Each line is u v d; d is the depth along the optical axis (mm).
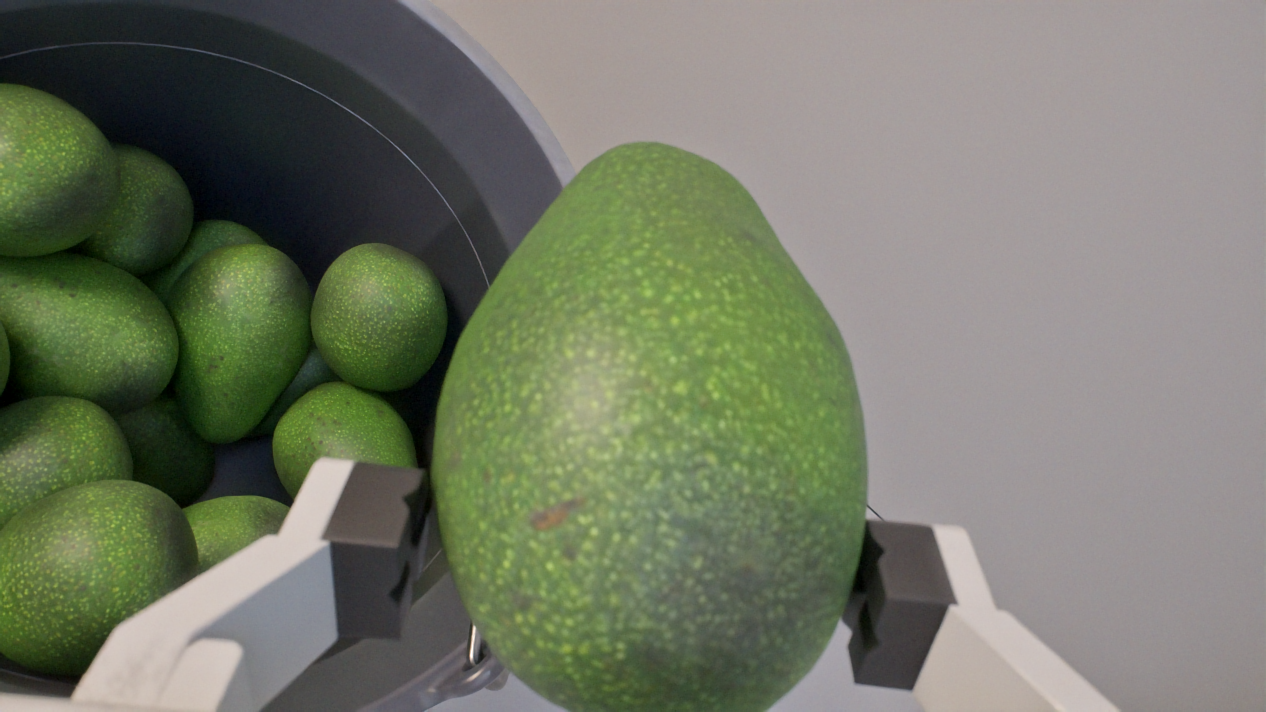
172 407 447
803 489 113
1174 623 684
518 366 116
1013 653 114
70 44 376
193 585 106
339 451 434
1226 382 502
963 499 695
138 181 412
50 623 297
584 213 135
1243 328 472
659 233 126
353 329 425
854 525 121
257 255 429
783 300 125
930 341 587
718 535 107
